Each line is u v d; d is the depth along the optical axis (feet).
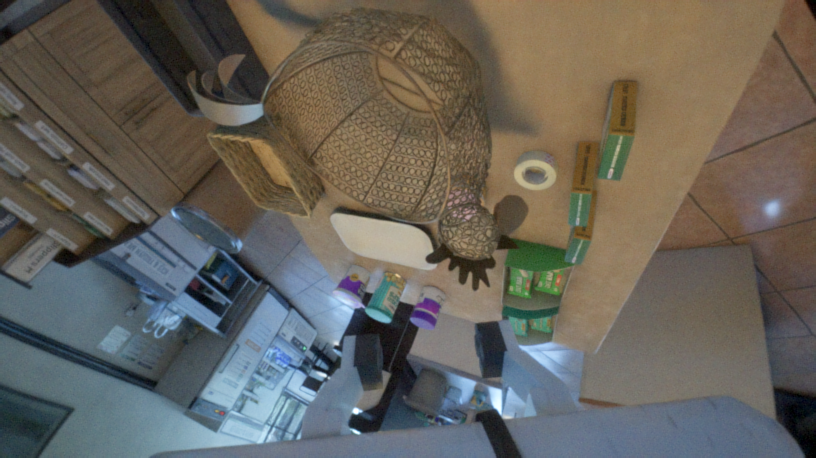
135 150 5.523
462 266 1.086
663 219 1.584
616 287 2.091
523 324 2.634
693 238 5.276
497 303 2.812
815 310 5.423
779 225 4.578
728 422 0.334
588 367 5.277
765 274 5.280
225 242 6.811
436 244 2.469
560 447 0.333
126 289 12.357
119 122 5.260
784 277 5.185
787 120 3.624
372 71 1.556
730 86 1.093
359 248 2.878
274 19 1.532
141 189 5.702
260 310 15.216
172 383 13.661
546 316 2.406
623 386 4.838
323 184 2.412
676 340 4.790
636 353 4.995
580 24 1.120
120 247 9.829
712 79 1.098
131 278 12.036
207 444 16.801
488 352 0.460
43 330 10.419
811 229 4.437
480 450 0.338
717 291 4.849
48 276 10.323
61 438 11.262
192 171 6.450
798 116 3.551
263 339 15.685
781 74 3.343
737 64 1.042
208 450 0.366
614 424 0.345
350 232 2.764
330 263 3.460
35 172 4.892
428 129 1.695
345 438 0.363
